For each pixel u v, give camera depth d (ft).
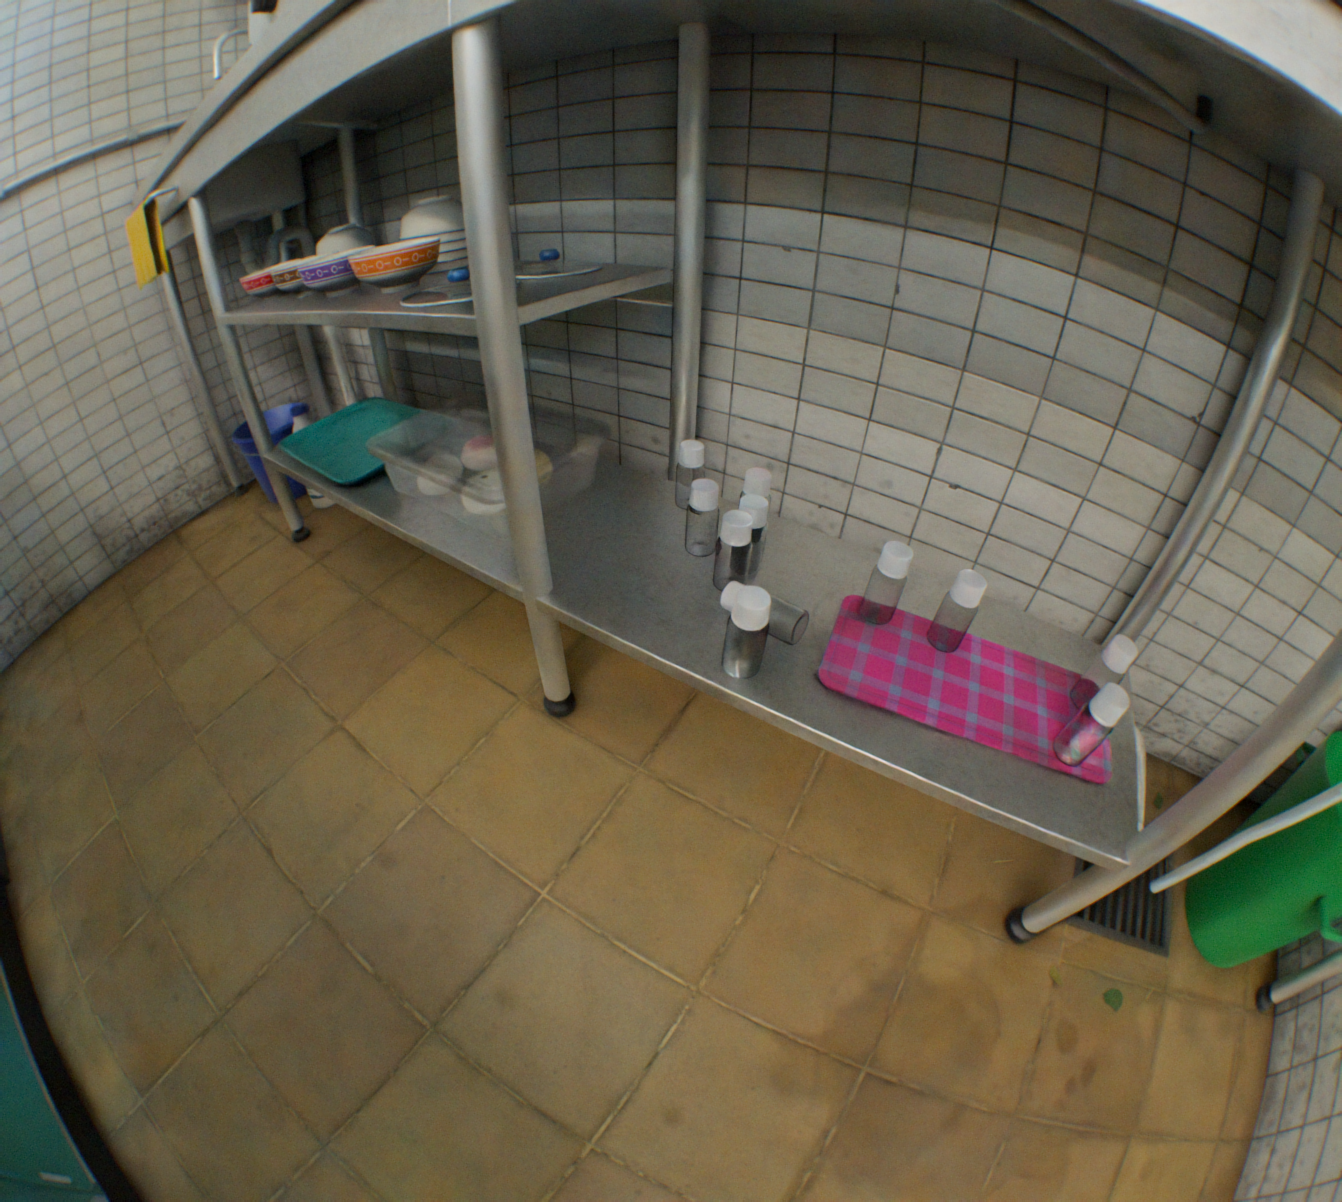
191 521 3.624
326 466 2.659
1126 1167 0.620
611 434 2.930
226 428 3.689
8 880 1.157
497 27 0.746
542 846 1.889
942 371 1.795
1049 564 1.946
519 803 2.023
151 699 2.238
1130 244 1.093
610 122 1.808
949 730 1.436
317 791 1.981
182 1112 0.808
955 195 1.369
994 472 1.894
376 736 2.222
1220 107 0.465
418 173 2.447
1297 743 0.573
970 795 1.278
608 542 2.122
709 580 1.954
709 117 1.618
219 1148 0.760
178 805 1.806
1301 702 0.564
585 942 1.616
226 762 2.024
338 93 1.511
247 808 1.867
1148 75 0.568
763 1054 1.310
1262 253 0.751
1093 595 1.878
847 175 1.528
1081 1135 0.820
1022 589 2.086
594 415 2.913
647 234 2.095
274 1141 0.869
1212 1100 0.640
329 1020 1.282
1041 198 1.198
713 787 2.093
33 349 1.857
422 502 2.361
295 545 3.321
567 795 2.059
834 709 1.521
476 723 2.307
